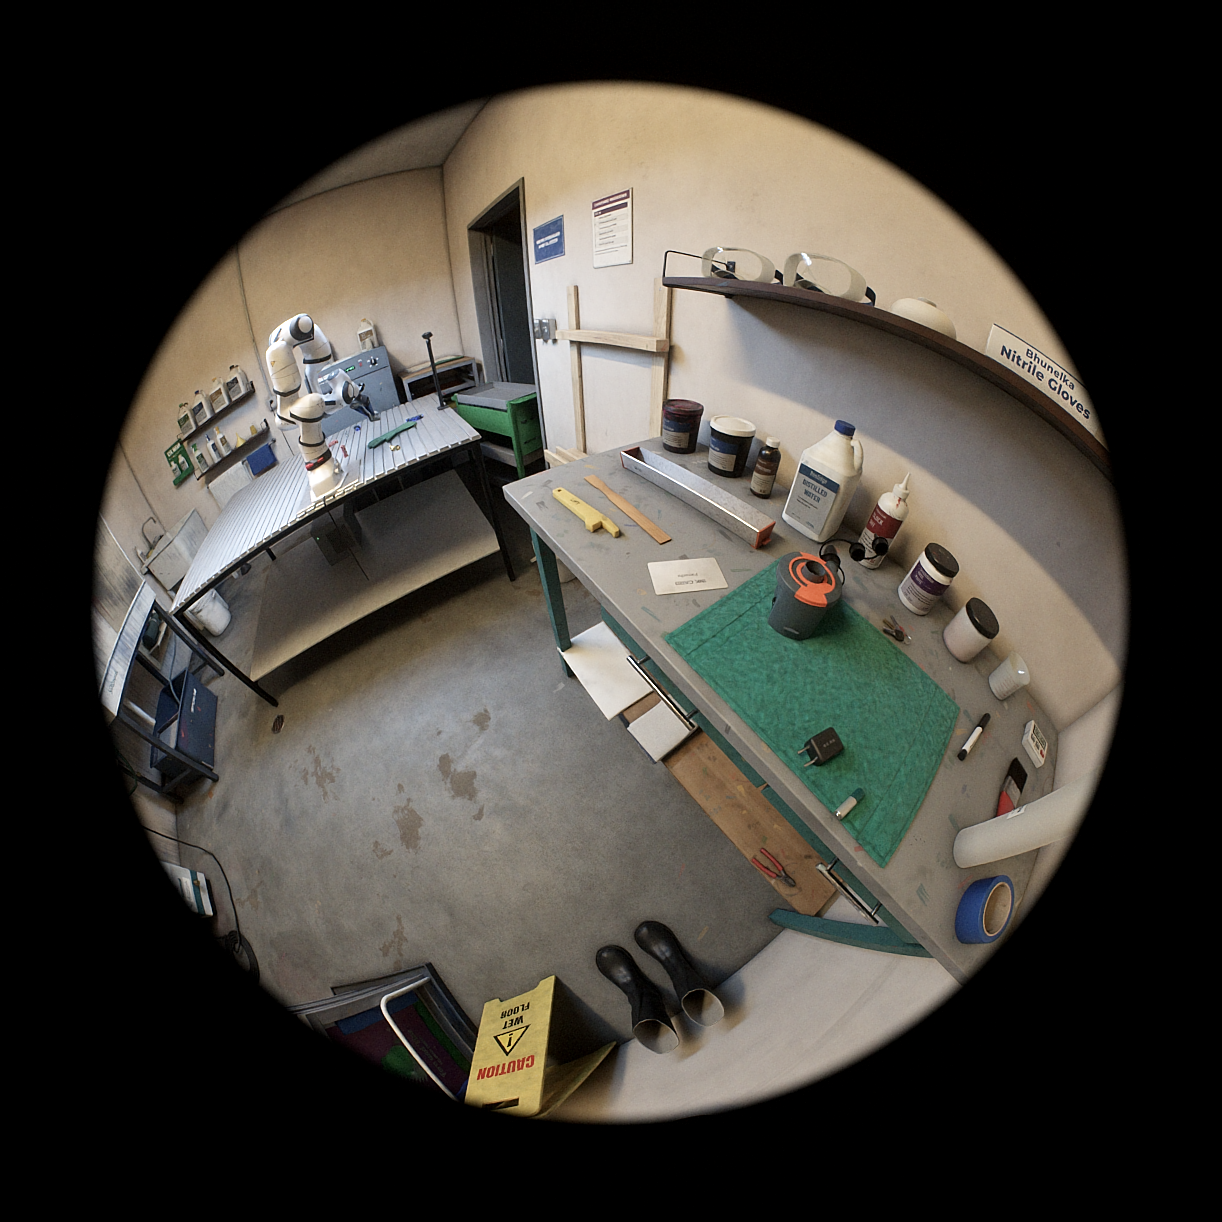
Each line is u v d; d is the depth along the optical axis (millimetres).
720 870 916
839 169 176
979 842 189
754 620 507
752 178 319
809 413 645
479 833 1008
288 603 1460
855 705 400
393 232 1255
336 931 617
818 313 476
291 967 397
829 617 506
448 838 982
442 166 950
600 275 873
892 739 357
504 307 1838
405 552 1695
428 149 649
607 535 652
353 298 1492
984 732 330
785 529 671
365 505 2225
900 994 165
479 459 1291
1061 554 244
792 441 725
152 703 779
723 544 634
